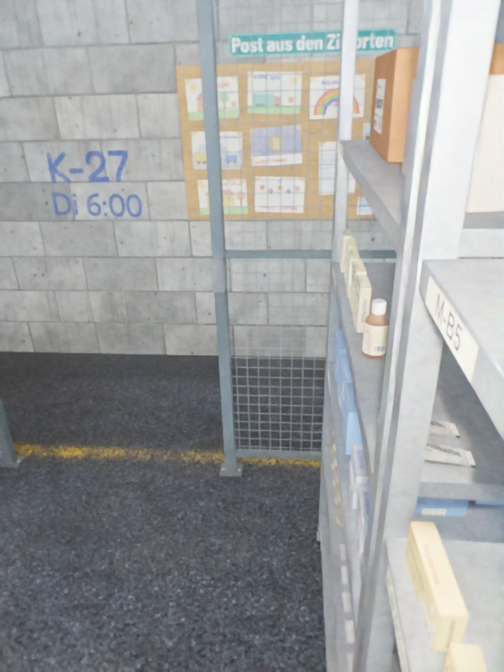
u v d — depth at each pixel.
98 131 3.007
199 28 1.668
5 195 3.234
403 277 0.541
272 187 3.051
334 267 1.538
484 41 0.385
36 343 3.720
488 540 1.054
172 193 3.136
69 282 3.473
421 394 0.530
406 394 0.531
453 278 0.414
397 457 0.569
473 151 0.420
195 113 2.901
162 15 2.710
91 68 2.857
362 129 2.864
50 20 2.766
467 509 1.131
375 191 0.750
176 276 3.384
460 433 0.803
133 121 2.965
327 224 3.139
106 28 2.760
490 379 0.295
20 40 2.824
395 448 0.564
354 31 1.304
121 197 3.174
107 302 3.517
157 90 2.879
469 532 1.073
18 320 3.645
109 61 2.833
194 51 2.774
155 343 3.633
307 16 2.655
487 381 0.300
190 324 3.545
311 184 3.025
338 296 1.351
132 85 2.878
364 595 0.776
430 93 0.432
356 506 1.136
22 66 2.883
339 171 1.462
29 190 3.206
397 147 0.975
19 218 3.296
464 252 0.559
